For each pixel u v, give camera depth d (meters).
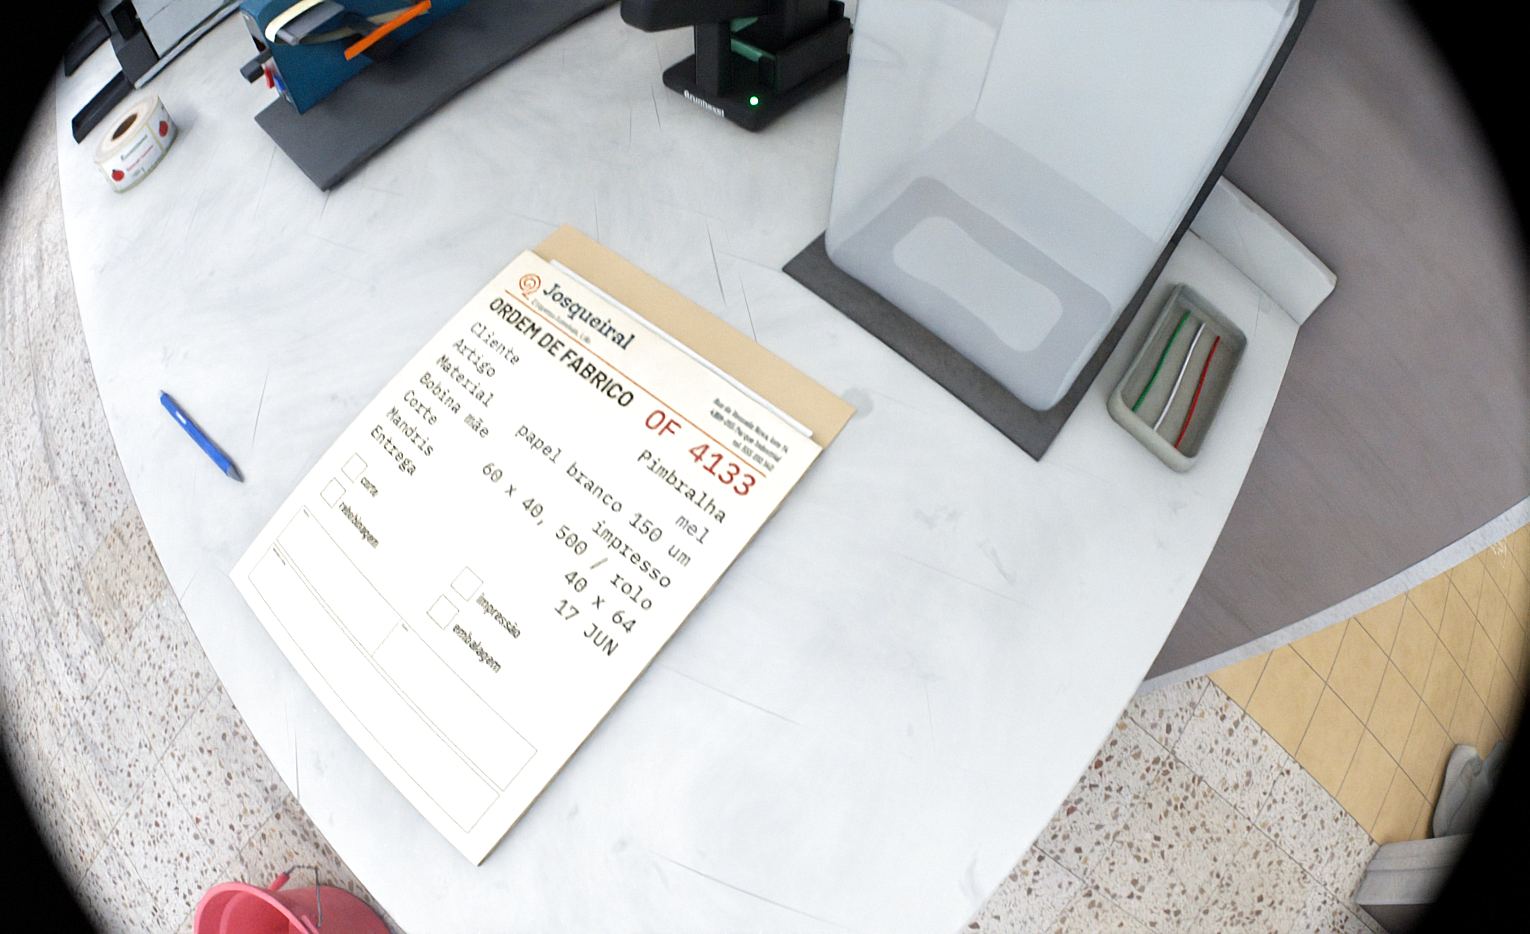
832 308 0.461
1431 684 1.186
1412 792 1.076
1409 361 0.410
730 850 0.335
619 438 0.415
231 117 0.574
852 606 0.387
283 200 0.510
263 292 0.469
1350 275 0.418
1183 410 0.436
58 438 1.398
